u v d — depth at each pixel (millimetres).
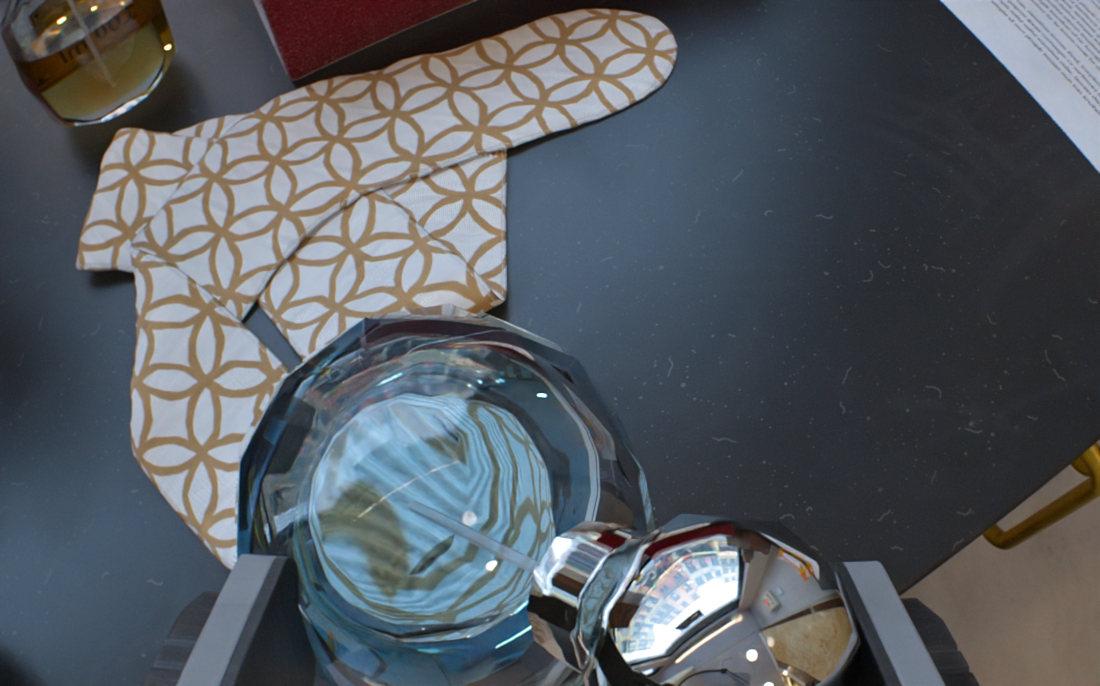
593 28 346
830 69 349
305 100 322
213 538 251
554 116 324
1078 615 824
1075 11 386
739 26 356
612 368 287
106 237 283
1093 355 304
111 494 255
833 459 281
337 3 307
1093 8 389
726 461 278
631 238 308
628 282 301
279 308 285
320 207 297
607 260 304
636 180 318
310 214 296
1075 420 293
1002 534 485
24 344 273
